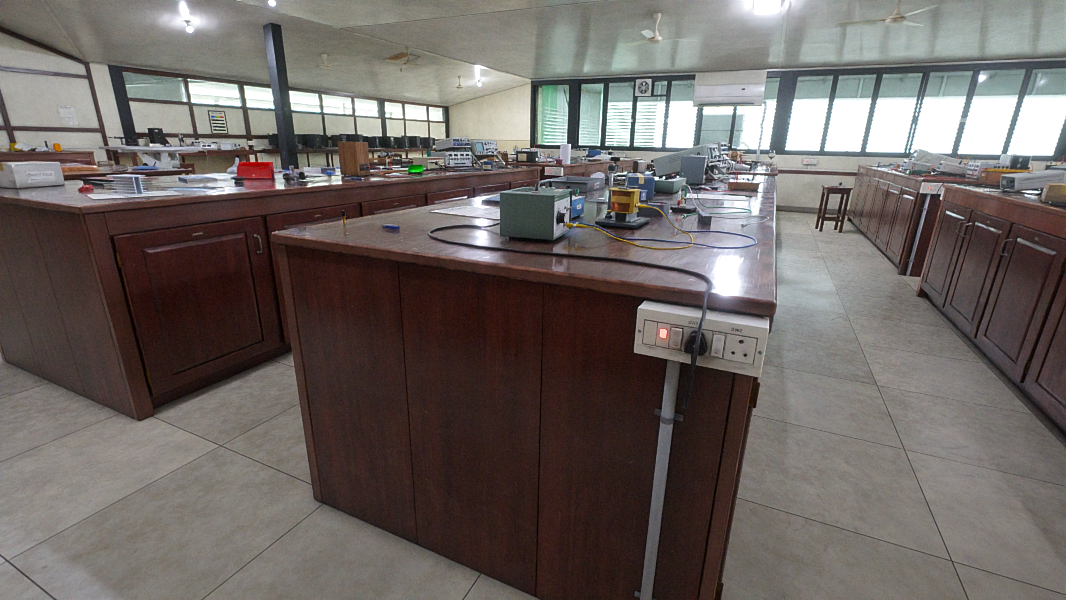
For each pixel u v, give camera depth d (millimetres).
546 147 10579
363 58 10460
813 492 1669
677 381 908
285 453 1821
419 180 3352
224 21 7564
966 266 3083
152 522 1485
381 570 1335
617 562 1113
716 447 931
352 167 3305
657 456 966
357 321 1271
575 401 1043
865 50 7308
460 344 1139
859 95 8865
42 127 7793
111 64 8437
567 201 1329
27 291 2134
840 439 1975
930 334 3116
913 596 1288
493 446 1182
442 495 1311
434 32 8343
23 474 1682
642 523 1053
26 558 1351
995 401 2298
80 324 1993
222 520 1498
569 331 1002
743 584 1313
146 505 1552
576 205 1642
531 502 1178
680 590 1058
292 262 1319
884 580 1334
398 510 1412
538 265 1013
